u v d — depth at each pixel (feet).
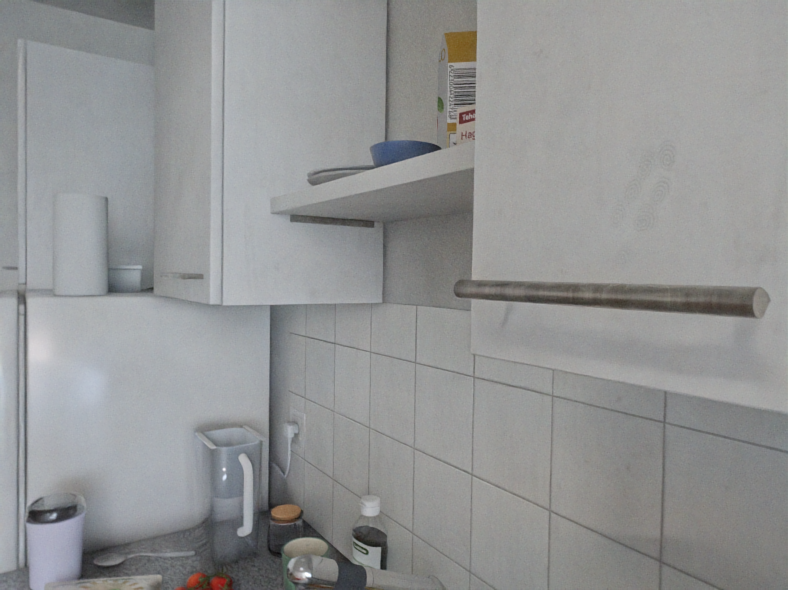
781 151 0.693
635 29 0.857
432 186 1.980
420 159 1.843
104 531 3.935
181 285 3.316
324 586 2.273
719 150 0.754
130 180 5.643
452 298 2.902
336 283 3.212
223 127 2.836
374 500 3.088
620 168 0.879
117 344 3.945
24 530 3.702
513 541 2.516
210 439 4.047
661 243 0.823
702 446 1.816
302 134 3.063
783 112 0.691
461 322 2.813
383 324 3.422
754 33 0.718
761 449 1.671
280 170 2.998
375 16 3.304
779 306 0.695
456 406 2.846
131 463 4.021
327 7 3.125
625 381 0.873
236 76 2.848
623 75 0.875
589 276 0.928
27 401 3.658
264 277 2.966
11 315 3.590
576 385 2.229
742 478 1.715
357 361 3.688
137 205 5.687
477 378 2.714
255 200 2.925
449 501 2.894
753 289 0.615
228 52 2.821
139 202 5.697
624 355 0.874
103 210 4.129
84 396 3.838
